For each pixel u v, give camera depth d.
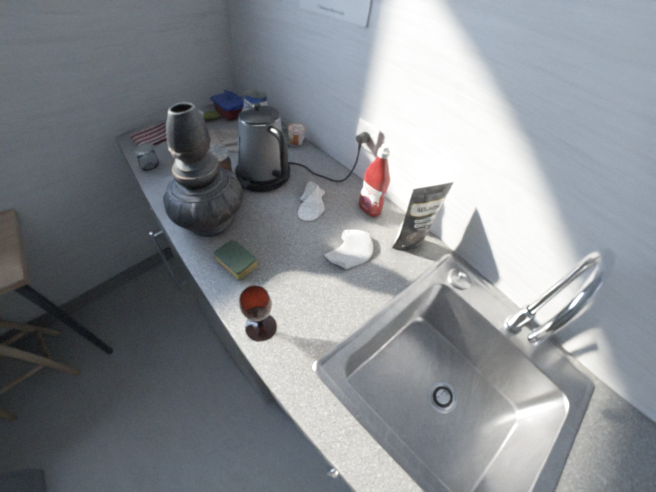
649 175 0.407
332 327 0.665
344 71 0.817
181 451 1.162
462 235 0.797
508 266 0.721
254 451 1.211
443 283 0.766
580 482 0.486
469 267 0.812
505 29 0.462
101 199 1.243
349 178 0.997
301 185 0.951
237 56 1.205
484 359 0.765
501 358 0.715
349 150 0.983
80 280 1.411
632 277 0.487
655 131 0.382
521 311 0.651
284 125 1.181
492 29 0.478
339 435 0.524
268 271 0.739
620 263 0.494
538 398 0.662
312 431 0.525
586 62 0.402
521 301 0.733
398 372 0.782
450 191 0.759
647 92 0.370
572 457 0.512
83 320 1.469
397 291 0.740
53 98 0.882
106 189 1.232
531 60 0.458
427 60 0.614
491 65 0.516
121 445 1.133
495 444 0.669
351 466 0.490
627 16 0.354
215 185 0.695
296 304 0.691
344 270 0.764
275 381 0.578
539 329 0.432
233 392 1.368
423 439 0.674
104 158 1.138
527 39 0.445
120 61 0.947
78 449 1.097
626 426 0.559
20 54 0.777
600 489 0.482
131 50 0.948
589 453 0.519
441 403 0.732
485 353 0.753
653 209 0.422
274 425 1.296
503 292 0.770
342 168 1.029
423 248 0.837
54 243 1.192
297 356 0.615
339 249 0.797
